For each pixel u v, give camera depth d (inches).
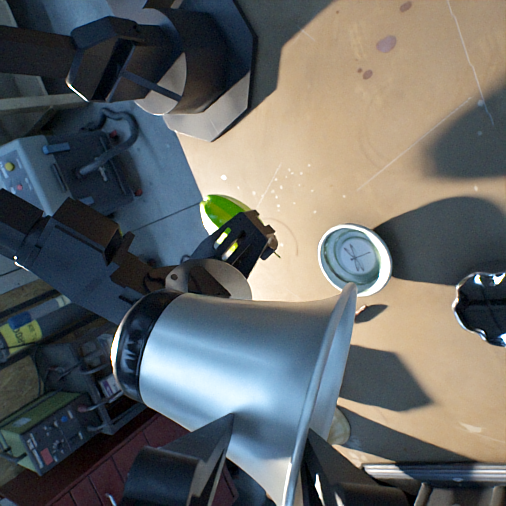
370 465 25.24
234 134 23.45
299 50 19.53
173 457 5.20
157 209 80.16
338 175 20.49
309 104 20.14
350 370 24.17
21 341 71.15
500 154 16.11
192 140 25.52
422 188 18.30
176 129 25.46
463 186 17.28
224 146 24.17
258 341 8.02
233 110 22.45
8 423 69.13
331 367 11.05
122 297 13.64
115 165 75.32
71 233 12.22
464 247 18.07
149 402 9.11
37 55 16.64
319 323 7.72
